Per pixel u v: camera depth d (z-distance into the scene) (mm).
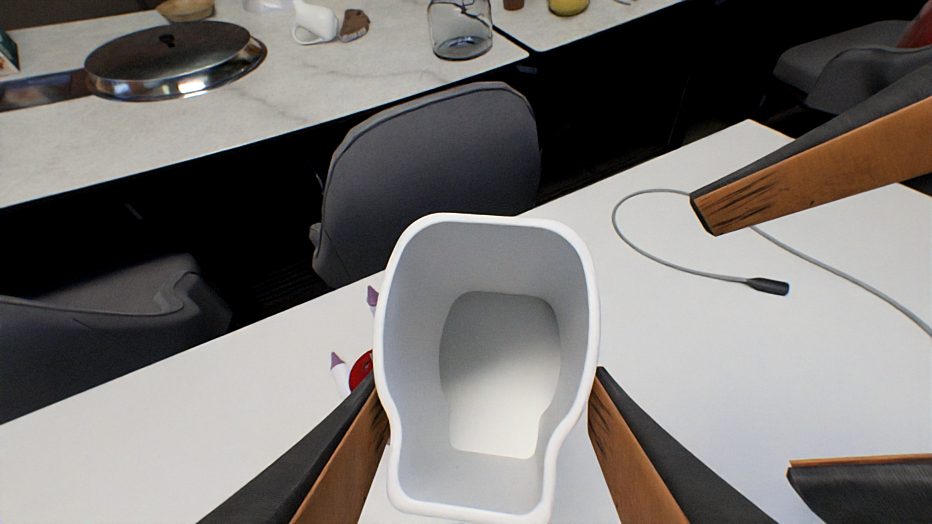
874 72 1189
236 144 834
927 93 114
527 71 1130
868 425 408
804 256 533
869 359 448
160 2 1721
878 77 1180
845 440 401
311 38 1166
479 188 715
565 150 1687
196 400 480
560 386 162
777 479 384
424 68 998
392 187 624
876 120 117
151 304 940
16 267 1431
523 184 770
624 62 2354
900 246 538
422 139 584
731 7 1775
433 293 158
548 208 640
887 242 543
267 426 452
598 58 1958
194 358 517
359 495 89
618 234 586
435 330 184
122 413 480
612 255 566
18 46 1214
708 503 63
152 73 978
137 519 409
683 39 2000
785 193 133
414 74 982
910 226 557
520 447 188
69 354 597
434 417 144
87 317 595
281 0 1313
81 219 977
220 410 469
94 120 928
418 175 630
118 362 653
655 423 84
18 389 594
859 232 557
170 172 989
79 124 919
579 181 1545
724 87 1914
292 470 70
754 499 375
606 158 1921
